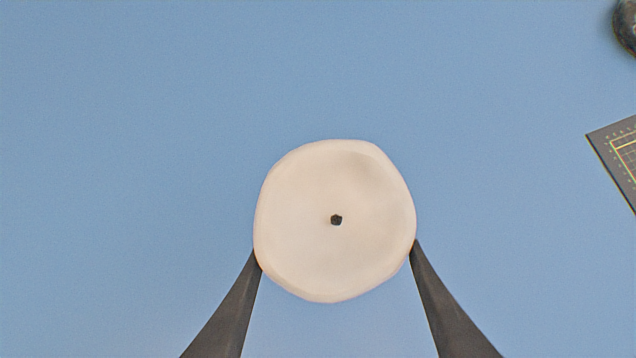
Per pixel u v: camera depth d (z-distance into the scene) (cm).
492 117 49.3
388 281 44.2
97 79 51.6
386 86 50.7
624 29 49.9
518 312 43.2
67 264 45.3
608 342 42.2
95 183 47.8
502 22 52.9
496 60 51.4
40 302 44.2
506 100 49.9
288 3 54.2
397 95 50.3
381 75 51.1
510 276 44.2
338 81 51.0
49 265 45.3
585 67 50.9
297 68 51.6
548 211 46.1
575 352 42.0
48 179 48.0
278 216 16.8
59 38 53.3
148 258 45.3
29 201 47.4
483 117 49.3
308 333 42.9
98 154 48.8
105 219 46.6
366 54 51.9
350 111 49.8
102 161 48.6
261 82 51.1
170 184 47.6
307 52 52.2
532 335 42.5
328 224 17.3
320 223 17.3
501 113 49.4
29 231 46.4
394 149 48.4
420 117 49.5
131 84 51.3
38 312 43.9
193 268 45.0
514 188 46.8
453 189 46.9
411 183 47.2
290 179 17.3
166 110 50.3
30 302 44.2
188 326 43.3
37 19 54.2
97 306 44.0
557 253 44.8
